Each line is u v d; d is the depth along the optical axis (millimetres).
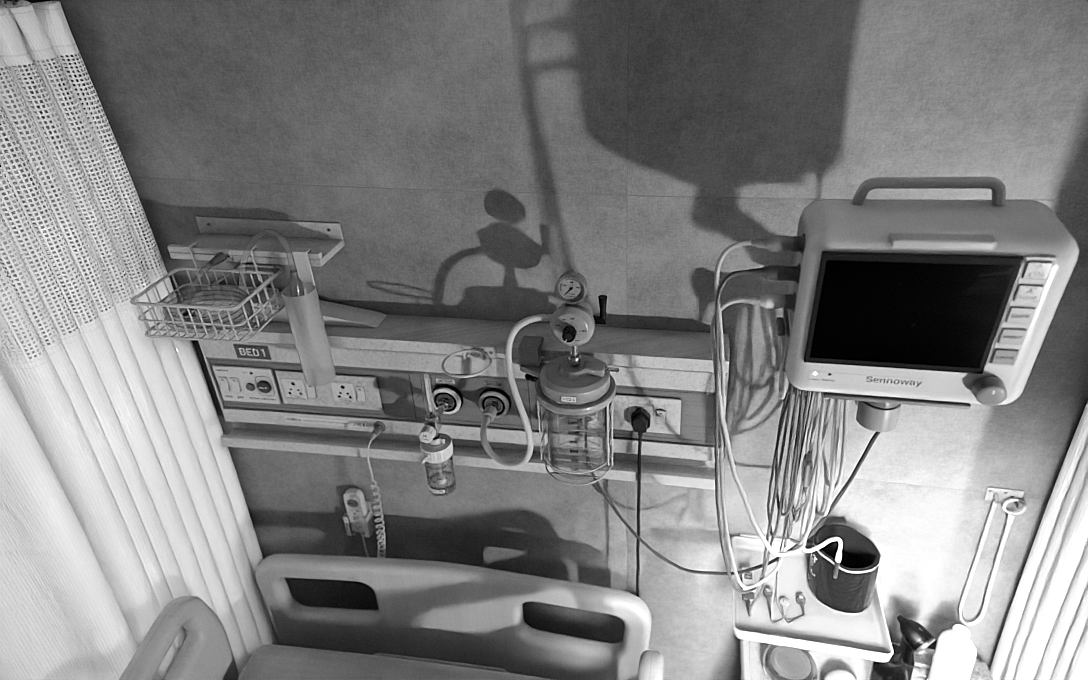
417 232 1430
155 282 1391
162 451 1588
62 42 1320
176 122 1408
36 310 1293
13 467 1288
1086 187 1181
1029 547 1536
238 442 1663
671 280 1382
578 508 1718
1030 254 808
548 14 1189
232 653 1727
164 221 1524
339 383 1569
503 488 1730
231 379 1613
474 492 1753
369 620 1798
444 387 1522
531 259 1413
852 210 884
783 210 1277
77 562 1406
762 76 1177
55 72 1310
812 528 1339
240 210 1478
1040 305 837
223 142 1410
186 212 1504
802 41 1144
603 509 1705
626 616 1618
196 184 1467
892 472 1507
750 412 1497
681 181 1284
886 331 884
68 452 1374
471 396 1532
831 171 1231
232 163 1429
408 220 1420
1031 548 1494
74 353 1367
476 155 1329
